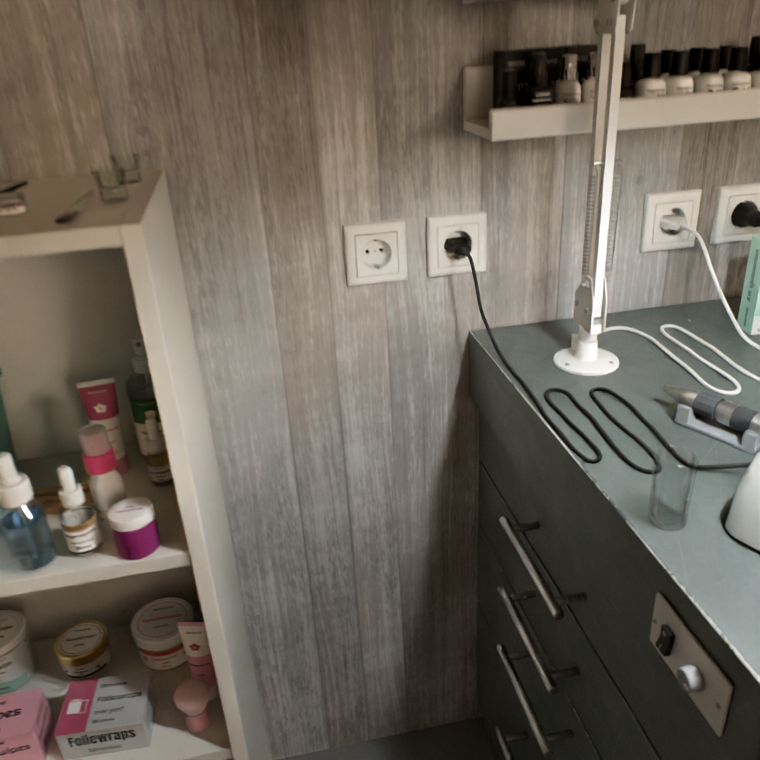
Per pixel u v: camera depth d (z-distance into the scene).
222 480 1.050
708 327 0.985
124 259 0.871
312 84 0.847
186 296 0.911
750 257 0.936
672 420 0.769
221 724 0.931
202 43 0.807
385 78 0.860
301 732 1.304
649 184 0.982
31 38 0.774
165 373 0.667
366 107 0.869
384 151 0.896
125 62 0.800
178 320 0.787
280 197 0.895
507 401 0.895
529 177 0.946
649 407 0.796
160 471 0.865
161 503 0.845
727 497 0.644
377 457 1.085
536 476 0.828
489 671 1.226
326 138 0.876
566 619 0.837
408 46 0.850
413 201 0.929
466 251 0.921
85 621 1.043
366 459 1.083
